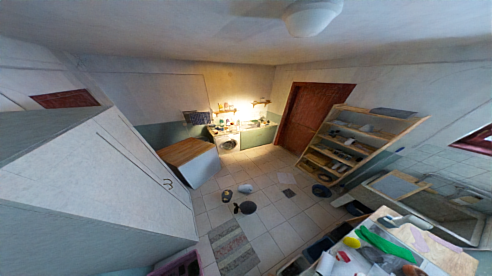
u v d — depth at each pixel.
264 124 2.884
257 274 1.209
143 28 0.657
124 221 0.505
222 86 2.309
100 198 0.453
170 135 2.580
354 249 0.826
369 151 1.491
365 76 1.405
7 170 0.264
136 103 1.938
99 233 0.461
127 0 0.417
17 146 0.331
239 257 1.318
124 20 0.567
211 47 1.053
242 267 1.249
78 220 0.368
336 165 1.930
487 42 0.831
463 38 0.765
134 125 2.153
